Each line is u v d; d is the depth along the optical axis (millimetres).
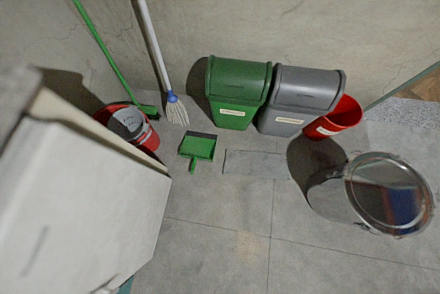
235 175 1076
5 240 249
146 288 895
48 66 722
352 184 699
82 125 414
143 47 914
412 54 701
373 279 885
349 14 607
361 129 1156
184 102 1258
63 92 802
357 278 888
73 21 795
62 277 358
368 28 638
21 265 276
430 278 880
